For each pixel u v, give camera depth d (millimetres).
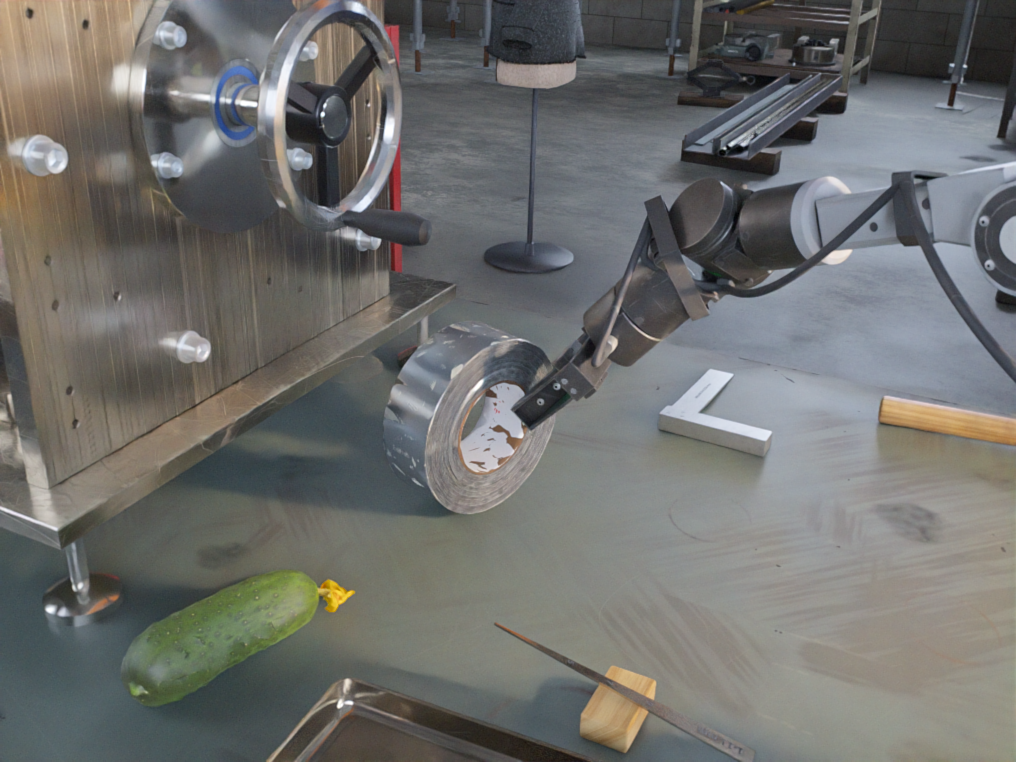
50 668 689
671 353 1178
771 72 6083
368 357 1145
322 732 638
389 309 1037
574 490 909
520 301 3022
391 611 753
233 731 643
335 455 951
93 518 706
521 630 738
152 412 797
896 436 1015
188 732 642
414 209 3819
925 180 639
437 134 4931
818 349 2770
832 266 3379
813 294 3142
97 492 720
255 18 787
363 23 750
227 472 919
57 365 705
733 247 738
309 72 858
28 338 678
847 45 5842
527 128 5105
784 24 5954
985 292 3202
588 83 6279
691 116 5482
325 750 628
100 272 721
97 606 732
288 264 910
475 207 3864
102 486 727
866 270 3354
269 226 875
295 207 726
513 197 3999
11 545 812
